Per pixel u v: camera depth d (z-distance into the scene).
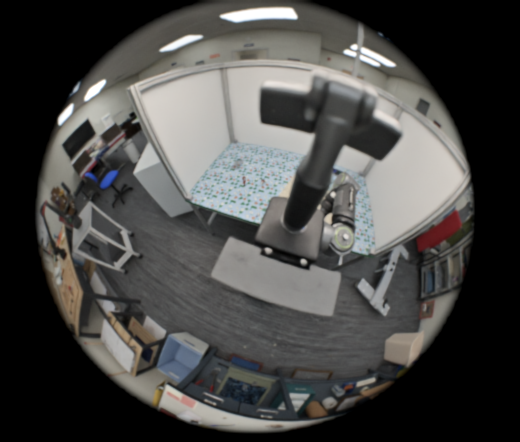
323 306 0.188
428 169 0.318
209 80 0.693
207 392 0.292
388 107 0.516
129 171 2.436
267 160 1.194
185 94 0.592
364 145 0.147
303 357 0.839
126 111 3.182
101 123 2.374
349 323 0.973
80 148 1.902
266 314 1.122
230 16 0.622
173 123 0.629
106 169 2.743
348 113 0.094
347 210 0.371
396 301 0.965
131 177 2.294
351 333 0.902
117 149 3.467
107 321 0.510
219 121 1.049
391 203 0.653
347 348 0.810
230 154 1.260
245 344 0.954
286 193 0.982
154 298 1.147
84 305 0.391
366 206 0.919
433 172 0.282
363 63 1.993
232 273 0.227
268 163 1.171
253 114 1.060
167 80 0.426
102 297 0.597
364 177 1.094
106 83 1.249
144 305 1.082
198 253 1.461
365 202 0.941
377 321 0.901
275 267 0.231
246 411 0.194
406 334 0.520
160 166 1.020
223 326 1.054
